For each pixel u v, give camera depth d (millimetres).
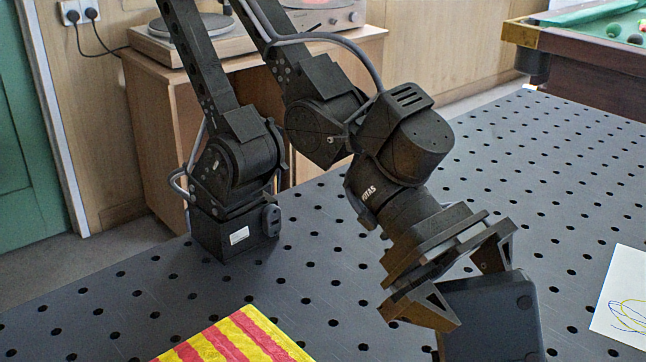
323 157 509
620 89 1509
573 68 1599
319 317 624
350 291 664
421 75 3030
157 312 628
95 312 628
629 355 574
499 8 3292
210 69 637
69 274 1836
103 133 1912
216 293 657
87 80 1797
